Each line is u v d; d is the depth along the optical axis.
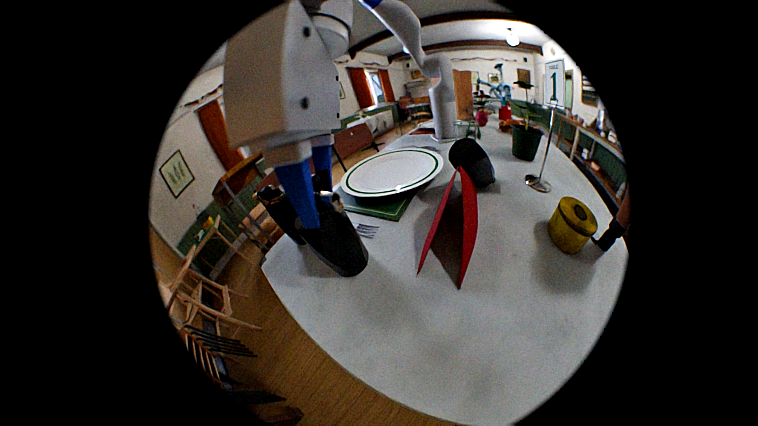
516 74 2.517
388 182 0.326
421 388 0.077
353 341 0.125
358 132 1.052
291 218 0.217
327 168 0.144
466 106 0.732
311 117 0.064
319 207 0.121
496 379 0.061
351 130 0.998
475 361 0.083
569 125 1.347
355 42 2.011
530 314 0.092
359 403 0.372
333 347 0.121
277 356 0.575
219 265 1.389
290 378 0.461
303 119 0.055
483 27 1.151
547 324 0.074
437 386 0.075
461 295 0.137
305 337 0.699
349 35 0.057
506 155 0.336
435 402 0.062
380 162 0.424
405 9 0.127
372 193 0.281
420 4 0.749
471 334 0.104
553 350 0.050
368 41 2.010
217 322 0.586
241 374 0.369
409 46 0.252
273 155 0.062
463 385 0.068
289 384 0.425
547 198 0.188
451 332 0.112
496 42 1.631
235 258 1.540
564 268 0.102
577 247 0.095
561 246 0.117
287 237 0.290
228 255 1.553
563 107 0.085
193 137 0.697
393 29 0.194
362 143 1.101
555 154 0.295
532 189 0.216
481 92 0.594
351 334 0.131
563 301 0.079
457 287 0.145
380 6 0.116
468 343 0.099
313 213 0.101
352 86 2.978
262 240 1.200
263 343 0.640
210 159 1.080
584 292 0.066
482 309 0.119
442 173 0.325
